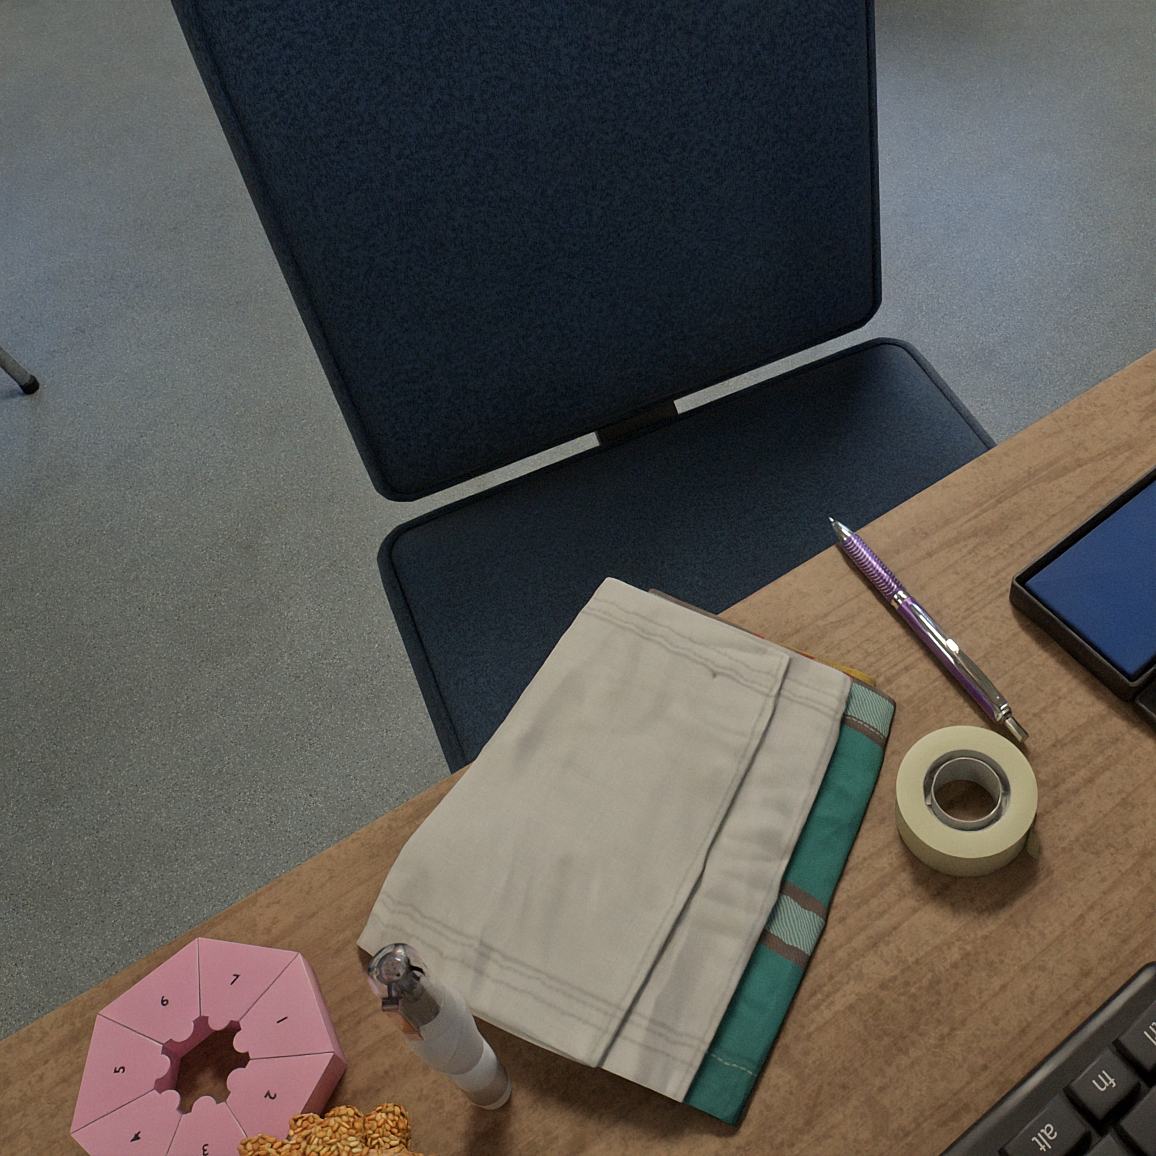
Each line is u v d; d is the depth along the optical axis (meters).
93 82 2.170
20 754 1.307
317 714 1.341
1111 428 0.643
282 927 0.475
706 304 0.951
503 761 0.503
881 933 0.473
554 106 0.797
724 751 0.506
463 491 1.547
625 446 0.995
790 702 0.523
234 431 1.616
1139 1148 0.404
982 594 0.576
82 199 1.947
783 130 0.896
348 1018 0.452
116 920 1.189
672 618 0.549
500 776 0.498
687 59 0.828
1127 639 0.543
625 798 0.493
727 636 0.543
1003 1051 0.443
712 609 0.890
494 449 0.947
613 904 0.464
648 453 0.983
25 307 1.780
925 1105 0.432
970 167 1.976
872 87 0.922
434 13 0.725
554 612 0.885
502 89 0.772
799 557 0.922
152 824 1.256
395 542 0.948
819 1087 0.436
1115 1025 0.437
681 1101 0.423
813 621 0.567
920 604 0.564
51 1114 0.428
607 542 0.922
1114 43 2.214
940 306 1.762
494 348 0.886
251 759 1.305
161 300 1.787
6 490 1.552
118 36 2.271
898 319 1.746
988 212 1.901
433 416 0.898
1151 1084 0.422
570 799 0.492
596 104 0.813
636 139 0.846
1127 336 1.719
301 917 0.477
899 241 1.857
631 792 0.494
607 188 0.858
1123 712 0.535
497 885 0.466
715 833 0.482
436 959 0.450
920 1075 0.438
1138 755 0.521
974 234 1.866
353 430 0.883
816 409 1.018
